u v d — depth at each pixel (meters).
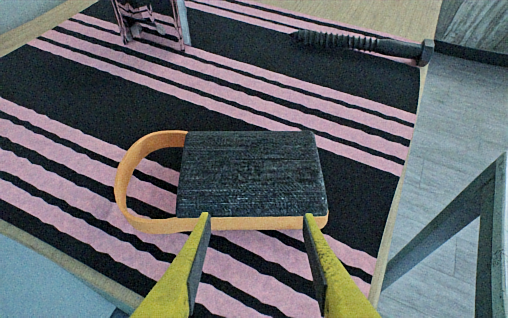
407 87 0.310
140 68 0.322
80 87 0.303
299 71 0.323
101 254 0.205
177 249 0.208
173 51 0.340
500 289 0.269
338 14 0.399
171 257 0.205
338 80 0.314
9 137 0.264
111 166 0.248
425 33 0.376
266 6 0.402
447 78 1.681
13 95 0.295
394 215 0.230
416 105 0.295
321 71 0.323
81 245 0.209
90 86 0.304
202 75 0.317
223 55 0.338
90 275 0.201
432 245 0.498
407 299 1.006
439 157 1.356
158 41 0.339
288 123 0.278
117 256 0.205
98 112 0.283
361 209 0.228
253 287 0.194
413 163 1.334
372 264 0.204
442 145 1.397
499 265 0.282
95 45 0.346
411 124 0.280
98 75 0.315
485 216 0.339
